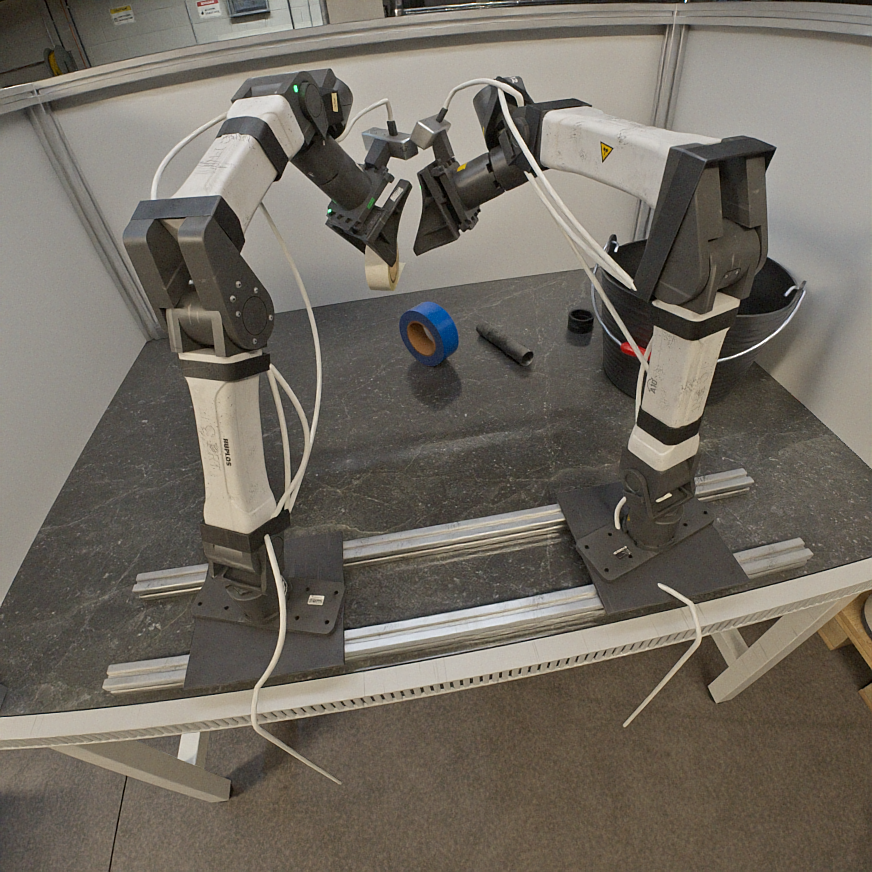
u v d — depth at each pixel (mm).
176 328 416
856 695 1133
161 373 1093
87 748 687
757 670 978
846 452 733
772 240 829
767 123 776
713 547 593
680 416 463
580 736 1156
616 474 746
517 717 1206
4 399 723
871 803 945
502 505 720
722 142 338
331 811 1075
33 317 814
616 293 764
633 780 1069
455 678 540
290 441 871
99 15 4357
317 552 641
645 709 1187
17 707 534
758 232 370
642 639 552
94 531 745
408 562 659
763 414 819
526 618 554
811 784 1003
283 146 446
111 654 584
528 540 670
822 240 721
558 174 1128
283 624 464
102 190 989
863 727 1073
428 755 1156
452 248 1222
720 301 397
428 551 658
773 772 1037
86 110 879
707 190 334
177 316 411
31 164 840
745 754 1077
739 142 339
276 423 914
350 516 729
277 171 449
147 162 969
